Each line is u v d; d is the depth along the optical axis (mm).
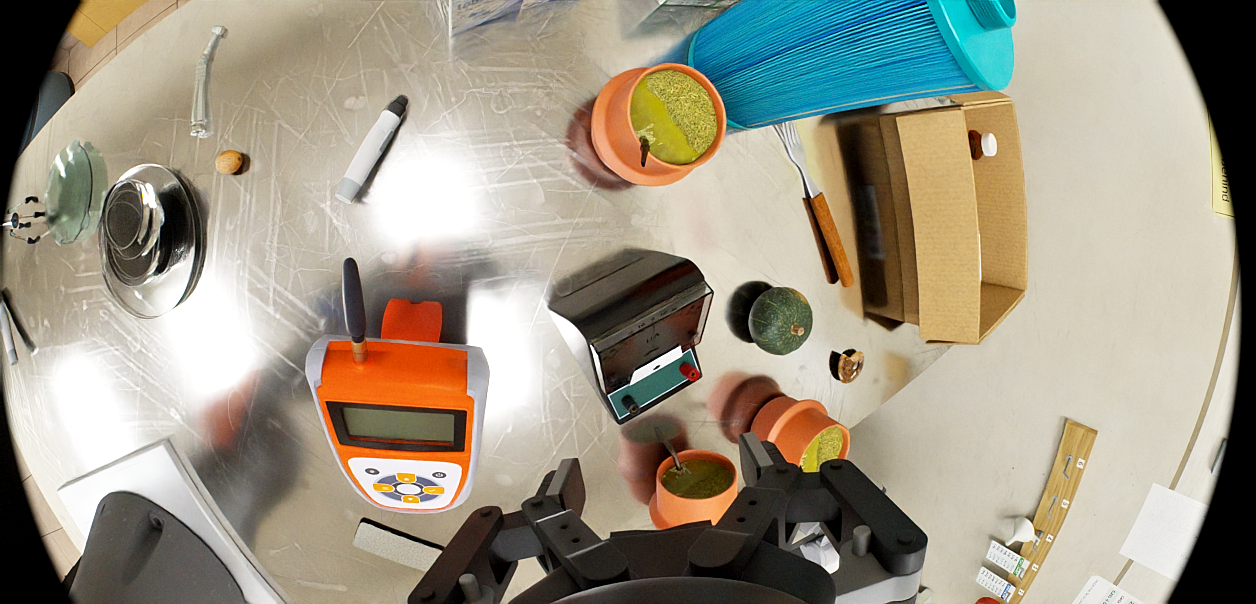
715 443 483
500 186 349
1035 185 510
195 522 277
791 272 471
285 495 327
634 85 276
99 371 223
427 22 295
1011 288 522
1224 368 183
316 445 332
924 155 415
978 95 388
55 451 188
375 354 228
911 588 80
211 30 218
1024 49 417
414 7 288
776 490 119
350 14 269
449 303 354
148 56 192
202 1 203
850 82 247
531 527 136
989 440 755
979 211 541
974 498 822
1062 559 541
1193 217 221
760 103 338
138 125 207
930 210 438
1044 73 404
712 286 438
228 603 274
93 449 222
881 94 242
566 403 410
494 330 372
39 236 160
